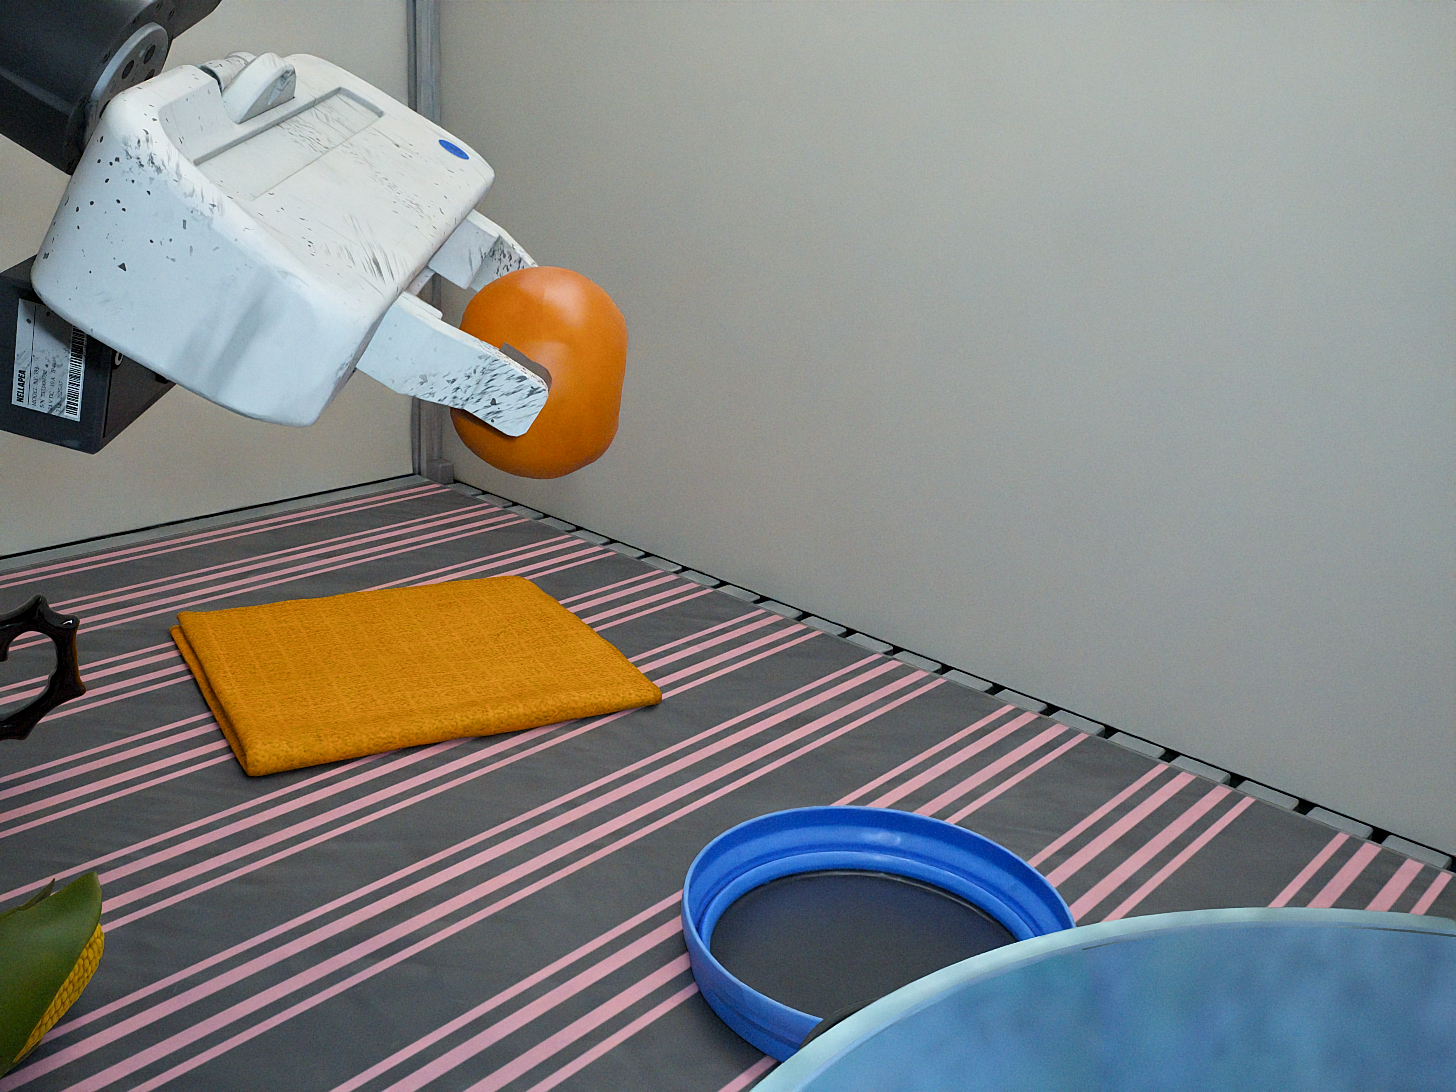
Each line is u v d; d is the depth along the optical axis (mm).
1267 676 838
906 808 794
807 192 982
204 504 1171
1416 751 791
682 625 1022
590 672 904
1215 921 284
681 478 1123
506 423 384
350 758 803
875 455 992
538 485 1241
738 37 992
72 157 387
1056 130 852
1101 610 901
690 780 806
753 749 848
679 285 1080
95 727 817
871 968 641
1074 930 277
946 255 920
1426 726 785
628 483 1164
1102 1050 274
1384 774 806
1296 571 813
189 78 345
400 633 941
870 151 941
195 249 312
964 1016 258
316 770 787
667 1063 581
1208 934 282
